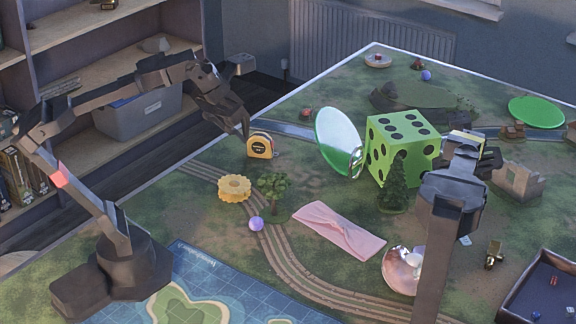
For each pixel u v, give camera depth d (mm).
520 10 2749
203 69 1166
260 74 4038
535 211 1536
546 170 1692
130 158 3313
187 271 1363
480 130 1875
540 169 1696
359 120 1920
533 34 2763
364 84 2127
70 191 1178
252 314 1258
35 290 1302
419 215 877
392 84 1975
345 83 2132
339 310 1269
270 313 1260
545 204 1560
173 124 3506
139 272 1296
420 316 937
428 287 903
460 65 3100
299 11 3537
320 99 2034
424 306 924
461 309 1263
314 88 2100
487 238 1452
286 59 3805
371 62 2242
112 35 3302
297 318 1248
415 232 1476
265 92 4009
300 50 3665
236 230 1485
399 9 3172
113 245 1306
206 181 1652
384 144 1557
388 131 1576
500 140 1826
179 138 3542
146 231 1334
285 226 1498
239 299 1293
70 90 2971
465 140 1089
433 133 1569
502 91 2099
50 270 1358
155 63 1123
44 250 1412
